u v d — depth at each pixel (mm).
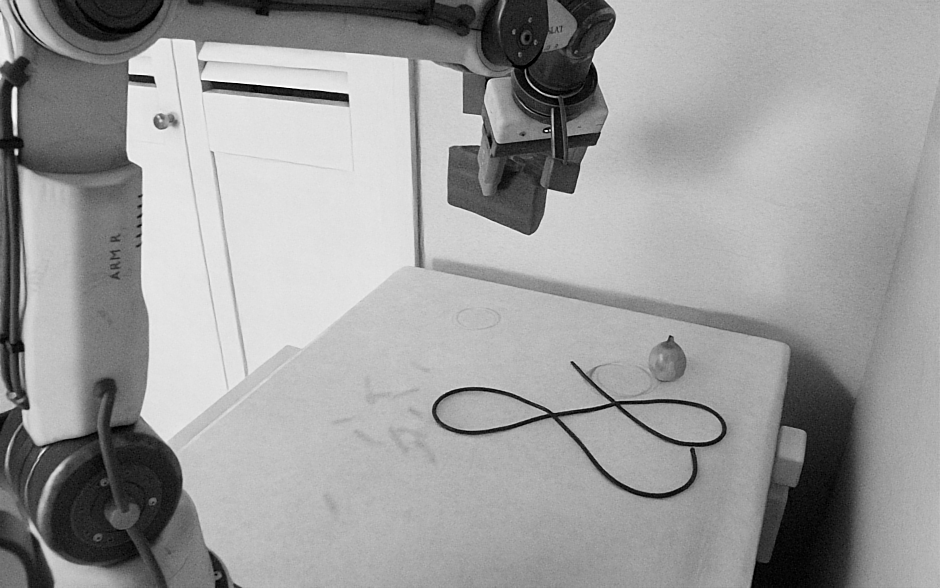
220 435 770
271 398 827
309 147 1190
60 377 354
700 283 1003
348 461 737
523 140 653
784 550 1127
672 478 715
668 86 911
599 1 540
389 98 1060
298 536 649
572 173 589
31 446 374
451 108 1043
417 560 627
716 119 904
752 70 863
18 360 356
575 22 532
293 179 1241
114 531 384
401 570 618
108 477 361
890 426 692
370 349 916
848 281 919
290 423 789
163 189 1377
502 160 695
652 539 647
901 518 558
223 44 1197
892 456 650
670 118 927
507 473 723
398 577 611
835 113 844
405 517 671
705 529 656
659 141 945
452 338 938
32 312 346
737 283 981
